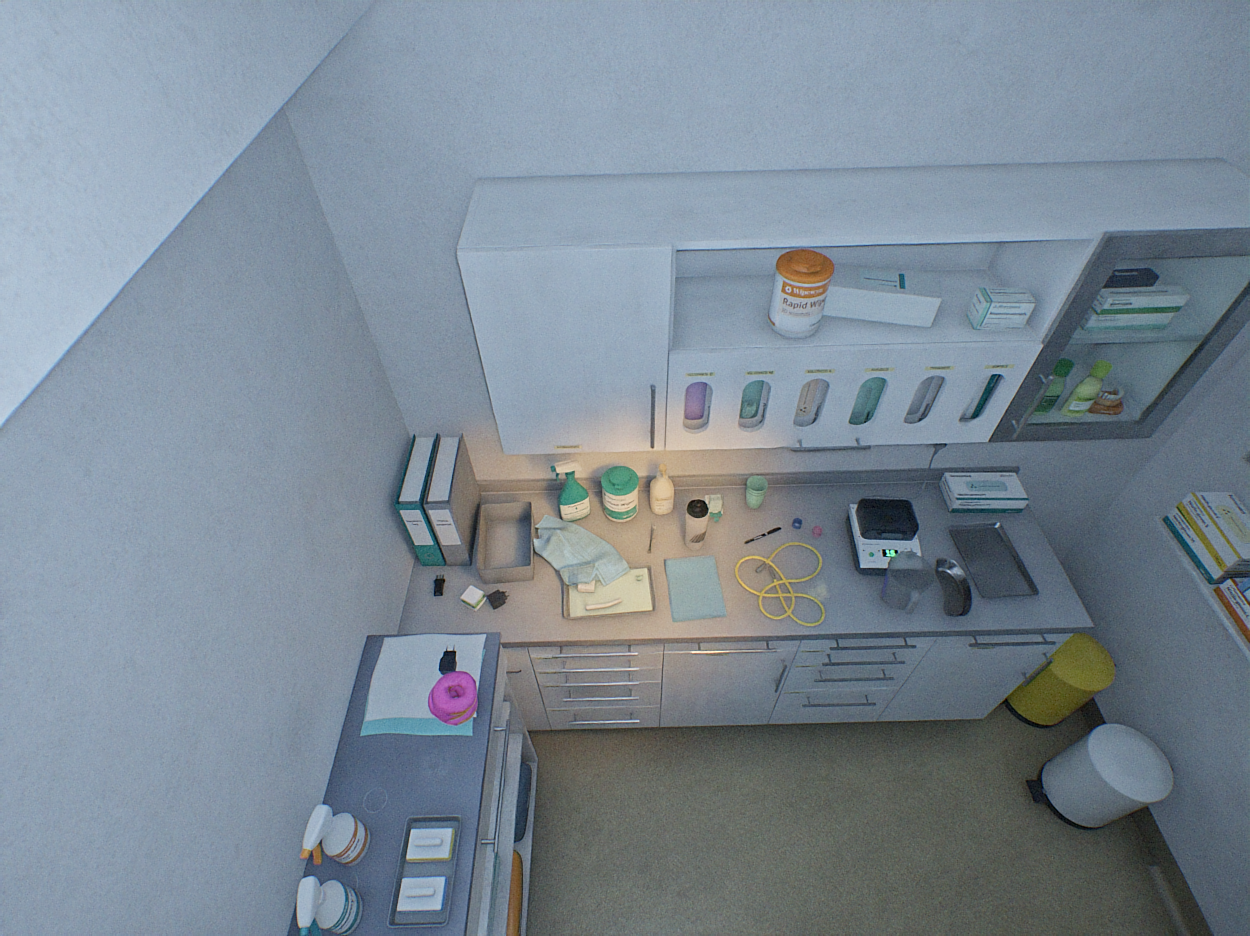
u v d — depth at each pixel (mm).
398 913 1305
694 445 1684
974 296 1490
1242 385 1916
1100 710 2533
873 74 1331
